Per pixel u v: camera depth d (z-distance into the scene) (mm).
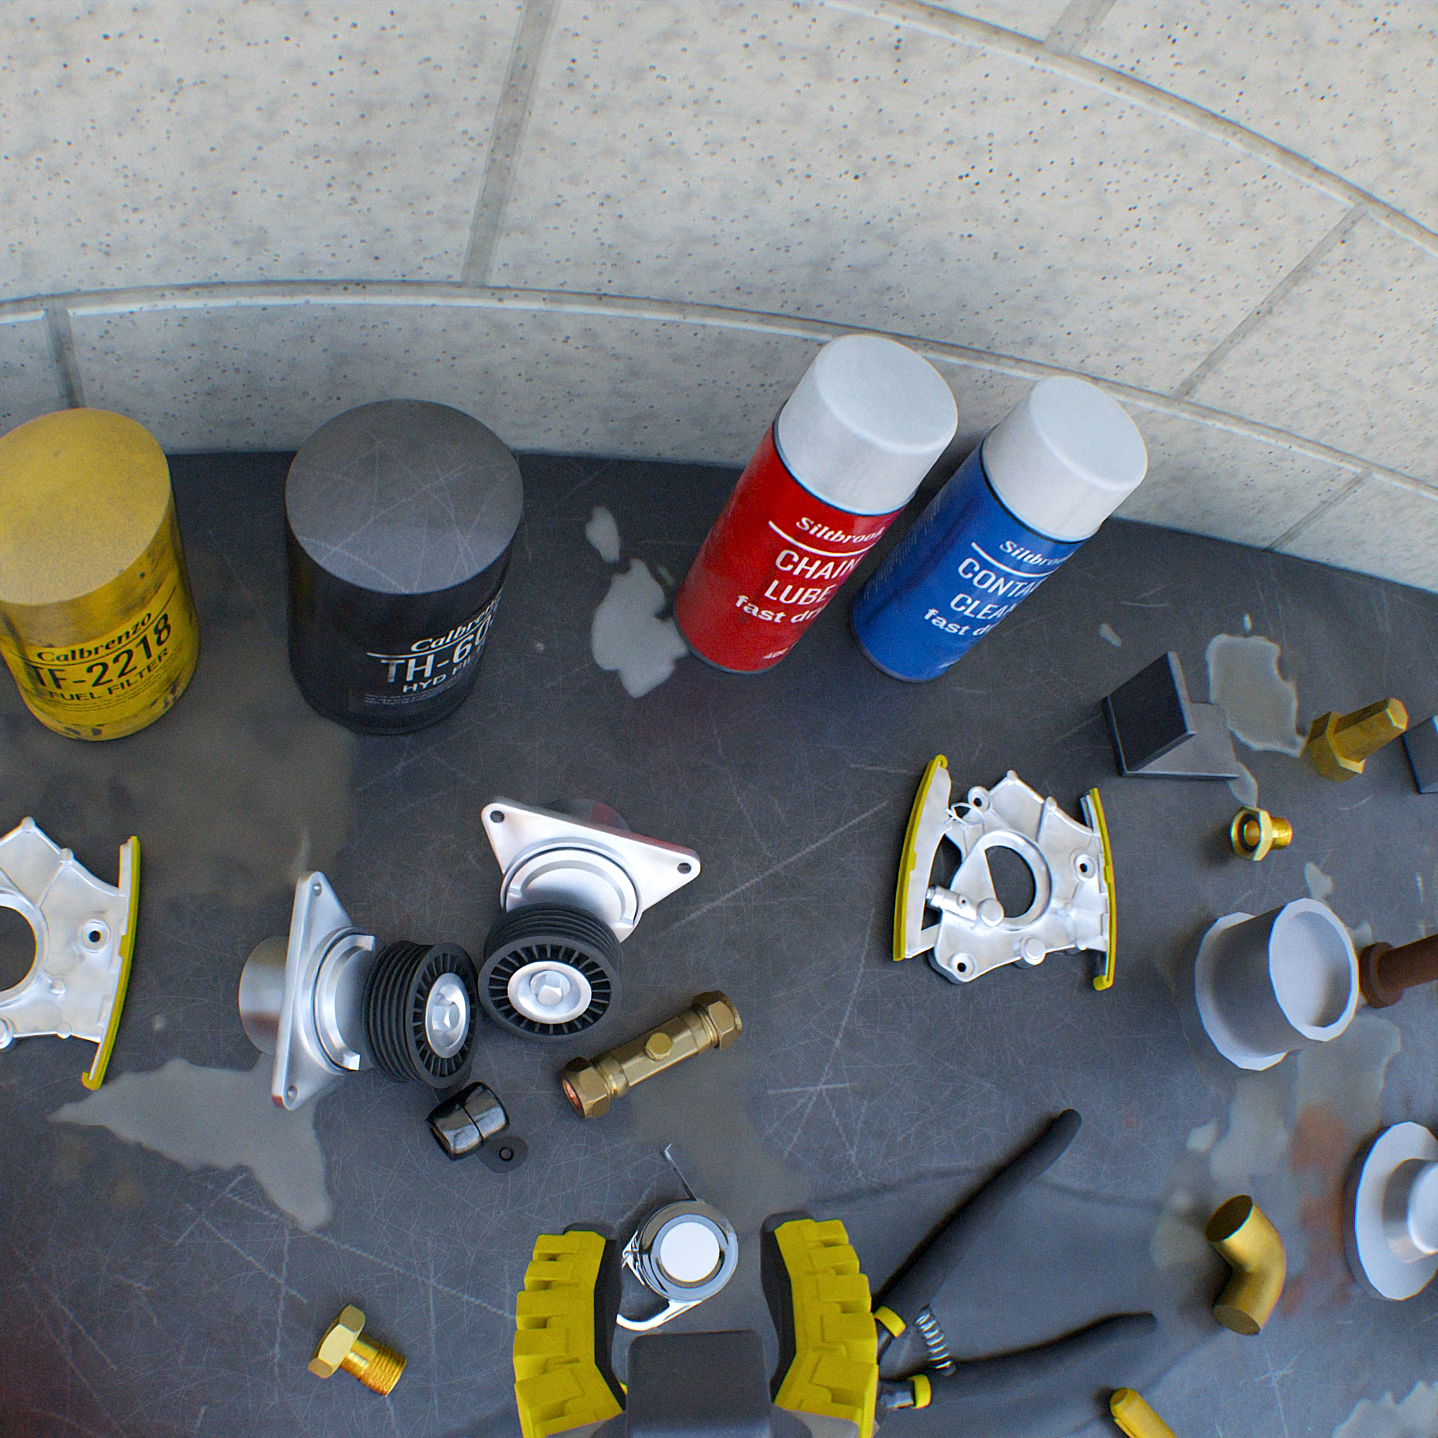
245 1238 464
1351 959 562
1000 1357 528
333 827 524
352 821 527
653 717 578
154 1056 475
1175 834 642
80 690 452
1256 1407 554
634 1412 168
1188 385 571
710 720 585
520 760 555
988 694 634
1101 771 640
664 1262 488
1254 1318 532
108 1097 465
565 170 413
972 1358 525
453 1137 464
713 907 558
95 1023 462
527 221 440
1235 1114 601
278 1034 429
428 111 371
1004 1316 535
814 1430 201
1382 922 675
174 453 564
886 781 601
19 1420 411
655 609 596
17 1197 441
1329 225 420
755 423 605
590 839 481
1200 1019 592
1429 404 556
